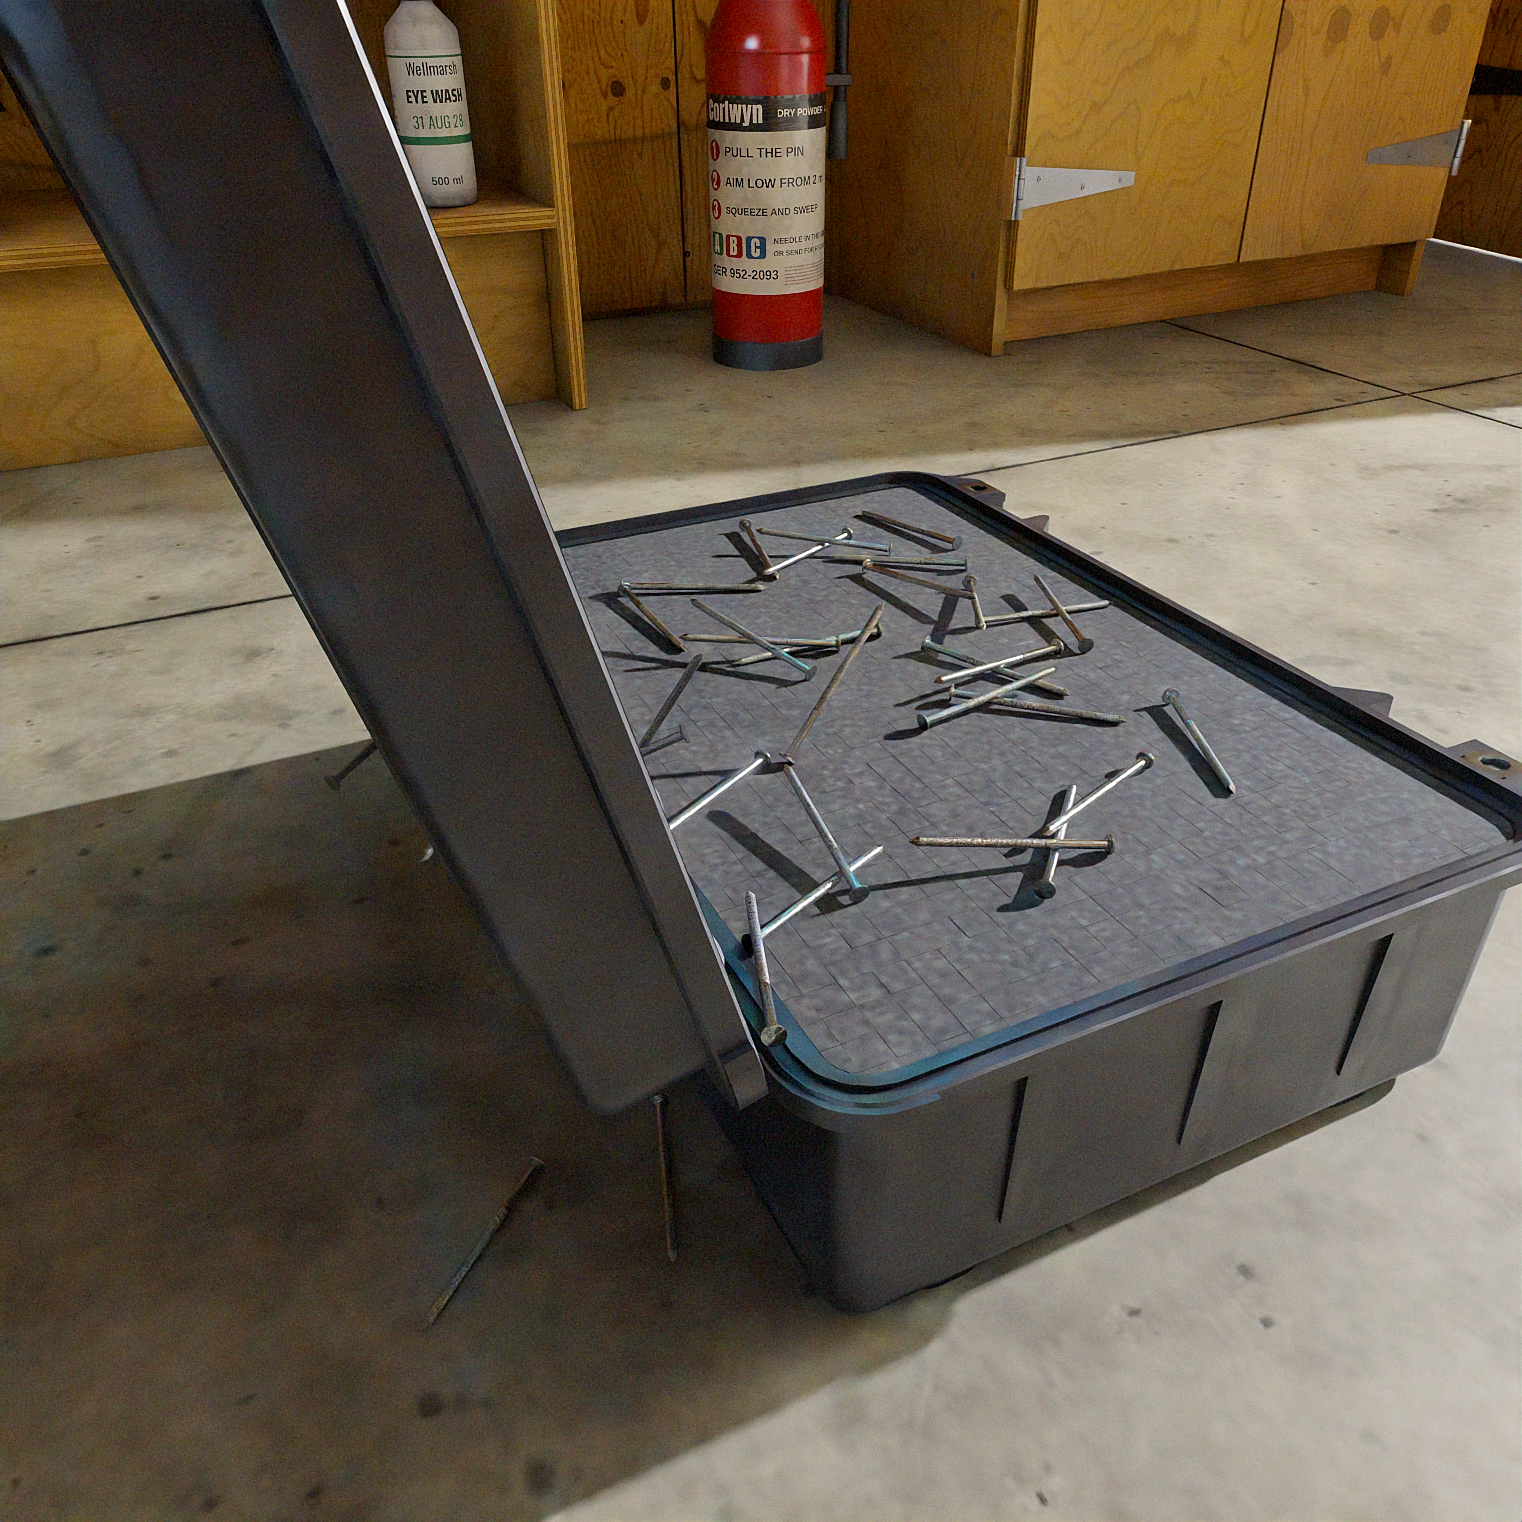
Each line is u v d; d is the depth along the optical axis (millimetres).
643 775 269
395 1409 419
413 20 1198
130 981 599
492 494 227
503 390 1387
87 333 1197
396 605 241
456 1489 397
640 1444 408
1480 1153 505
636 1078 328
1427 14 1577
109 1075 548
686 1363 432
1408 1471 400
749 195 1416
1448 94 1648
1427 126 1658
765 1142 448
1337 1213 481
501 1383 426
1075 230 1502
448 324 210
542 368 1394
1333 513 1096
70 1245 475
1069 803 493
